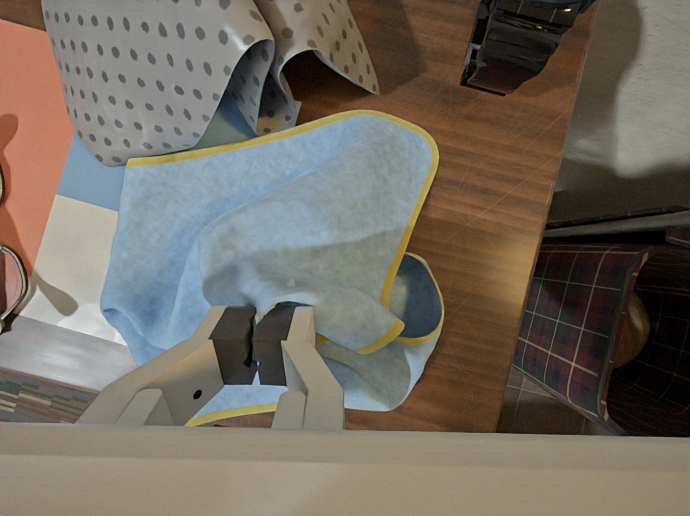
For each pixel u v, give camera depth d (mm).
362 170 168
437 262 195
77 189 197
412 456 51
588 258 445
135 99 161
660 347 653
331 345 190
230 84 171
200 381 88
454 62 197
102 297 179
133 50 146
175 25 128
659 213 388
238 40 118
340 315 110
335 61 147
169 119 163
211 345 88
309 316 96
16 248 197
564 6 132
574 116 407
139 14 135
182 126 163
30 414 991
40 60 198
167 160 189
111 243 196
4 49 199
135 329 182
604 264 416
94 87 166
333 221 154
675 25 254
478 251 195
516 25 138
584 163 531
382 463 50
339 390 71
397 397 180
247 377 95
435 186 196
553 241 993
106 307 177
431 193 196
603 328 392
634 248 394
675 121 369
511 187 195
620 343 621
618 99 356
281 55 132
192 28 125
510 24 138
